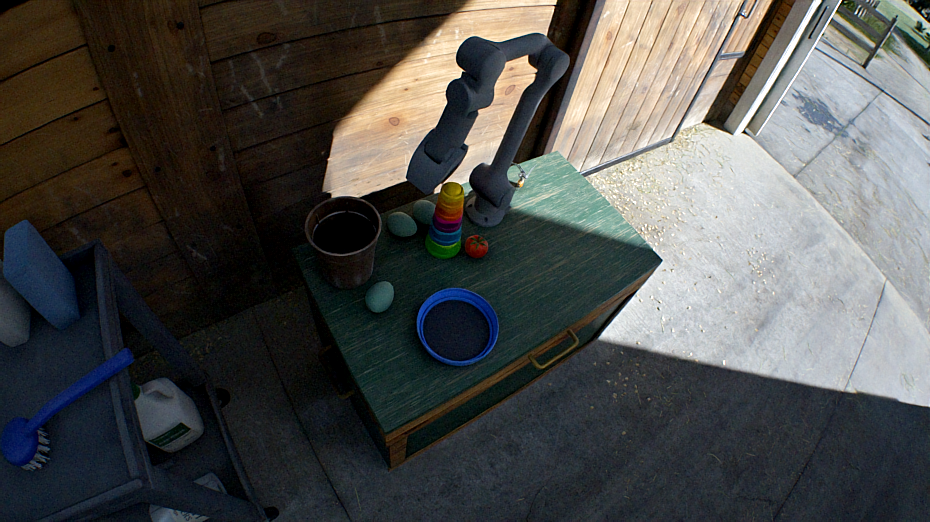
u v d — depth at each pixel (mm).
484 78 720
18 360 472
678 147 2587
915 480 1349
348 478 1186
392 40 1056
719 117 2945
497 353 938
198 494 591
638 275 1142
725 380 1602
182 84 775
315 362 1395
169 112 798
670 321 1744
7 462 377
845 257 2293
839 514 1250
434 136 854
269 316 1462
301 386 1334
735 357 1679
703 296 1861
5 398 429
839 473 1370
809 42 2265
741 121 2775
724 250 2079
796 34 2181
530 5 1220
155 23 645
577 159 1974
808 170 2874
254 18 793
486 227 1154
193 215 1036
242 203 1121
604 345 1625
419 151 878
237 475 963
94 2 533
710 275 1951
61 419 448
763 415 1518
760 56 2470
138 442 466
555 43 1388
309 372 1369
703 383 1580
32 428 384
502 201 1074
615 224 1247
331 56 986
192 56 746
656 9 1436
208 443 994
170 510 786
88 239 868
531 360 990
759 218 2319
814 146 3196
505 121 1596
